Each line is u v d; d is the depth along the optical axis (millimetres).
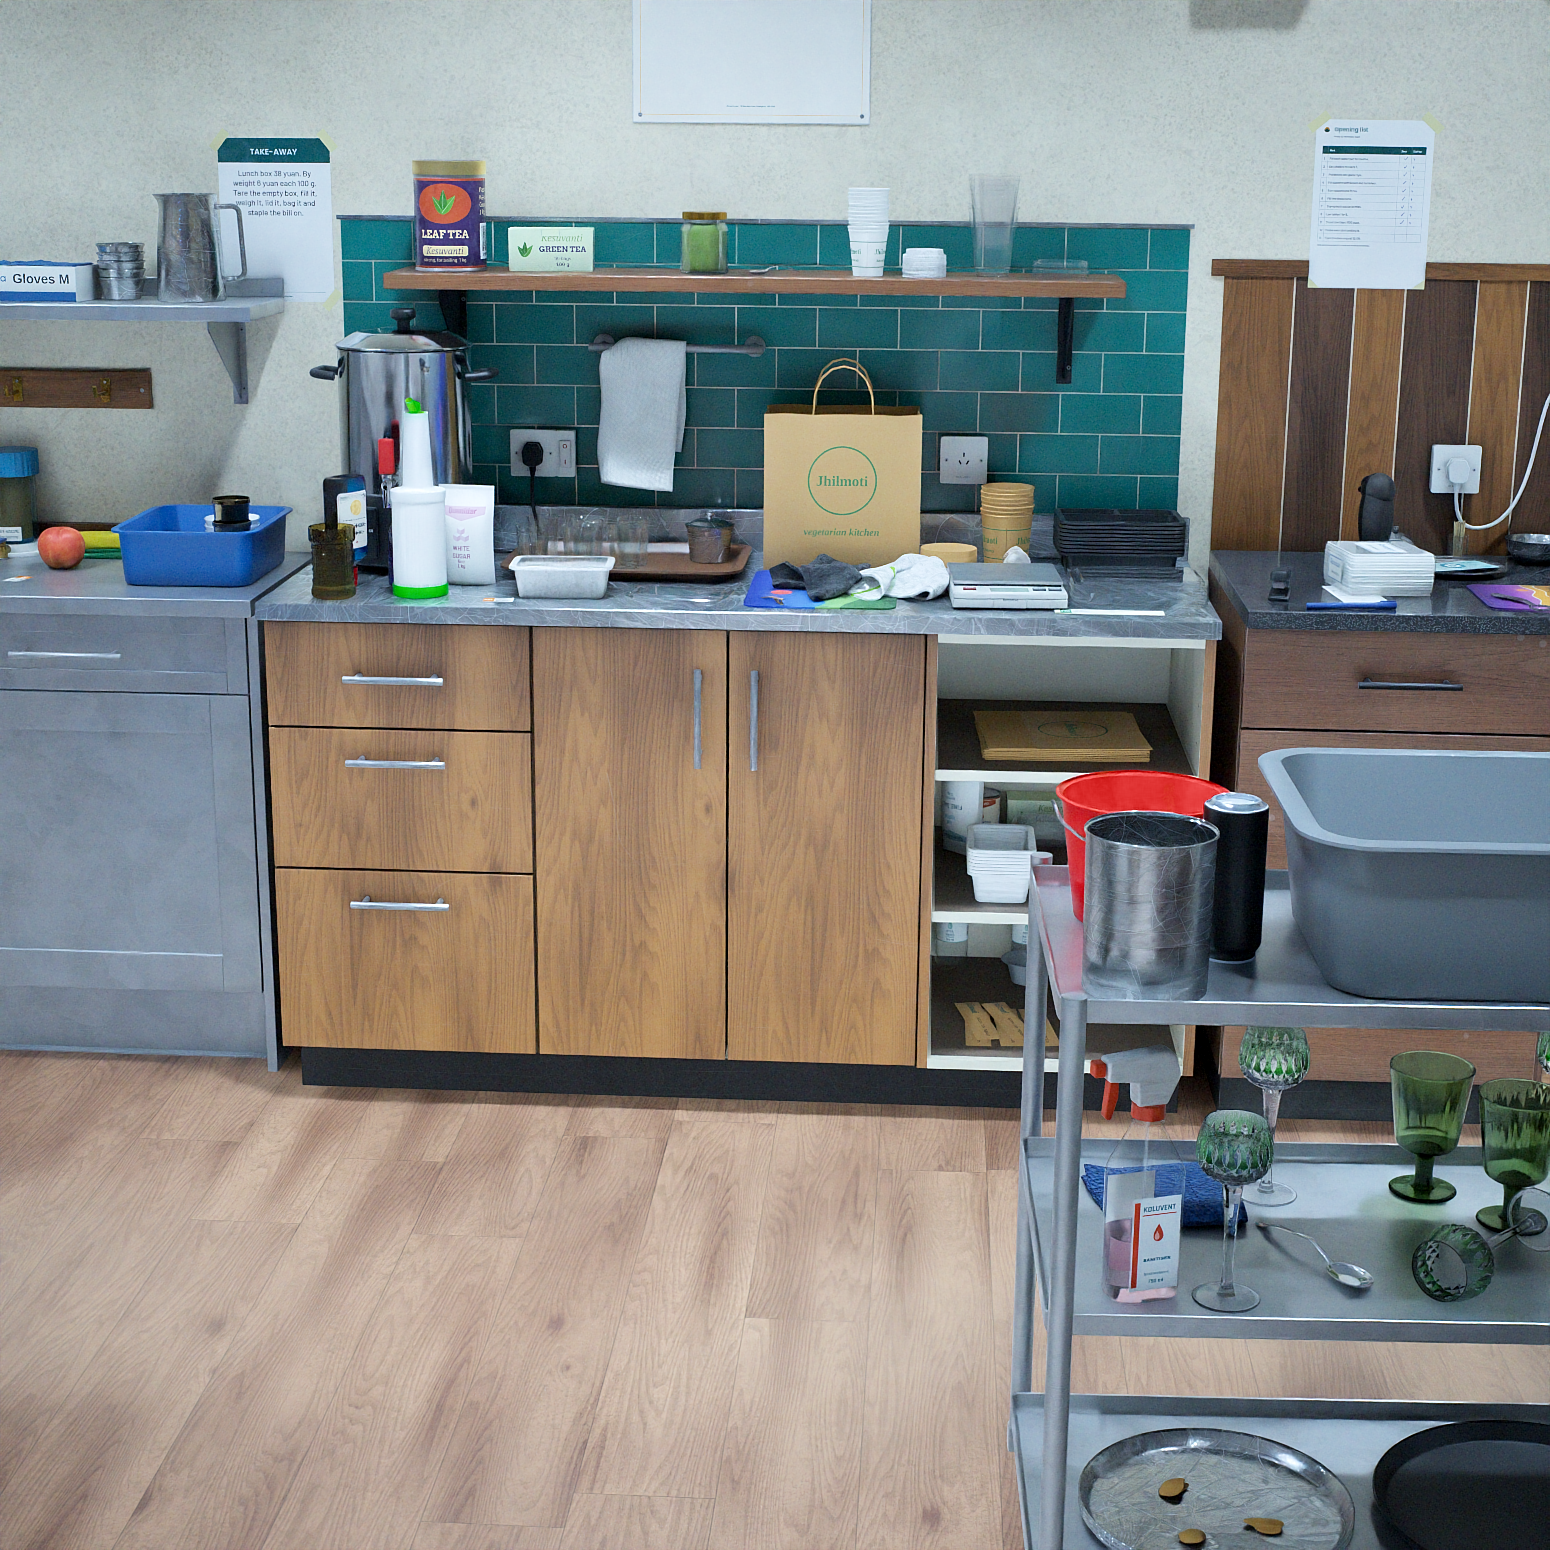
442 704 4185
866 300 4553
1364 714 4085
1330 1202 2768
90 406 4676
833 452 4417
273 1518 3071
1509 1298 2542
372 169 4551
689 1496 3131
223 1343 3511
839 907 4232
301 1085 4454
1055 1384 2449
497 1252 3804
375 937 4298
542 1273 3736
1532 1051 4213
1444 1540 2693
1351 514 4596
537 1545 3019
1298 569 4415
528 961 4292
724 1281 3716
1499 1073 4227
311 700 4197
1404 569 4155
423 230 4400
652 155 4514
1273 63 4406
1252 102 4425
